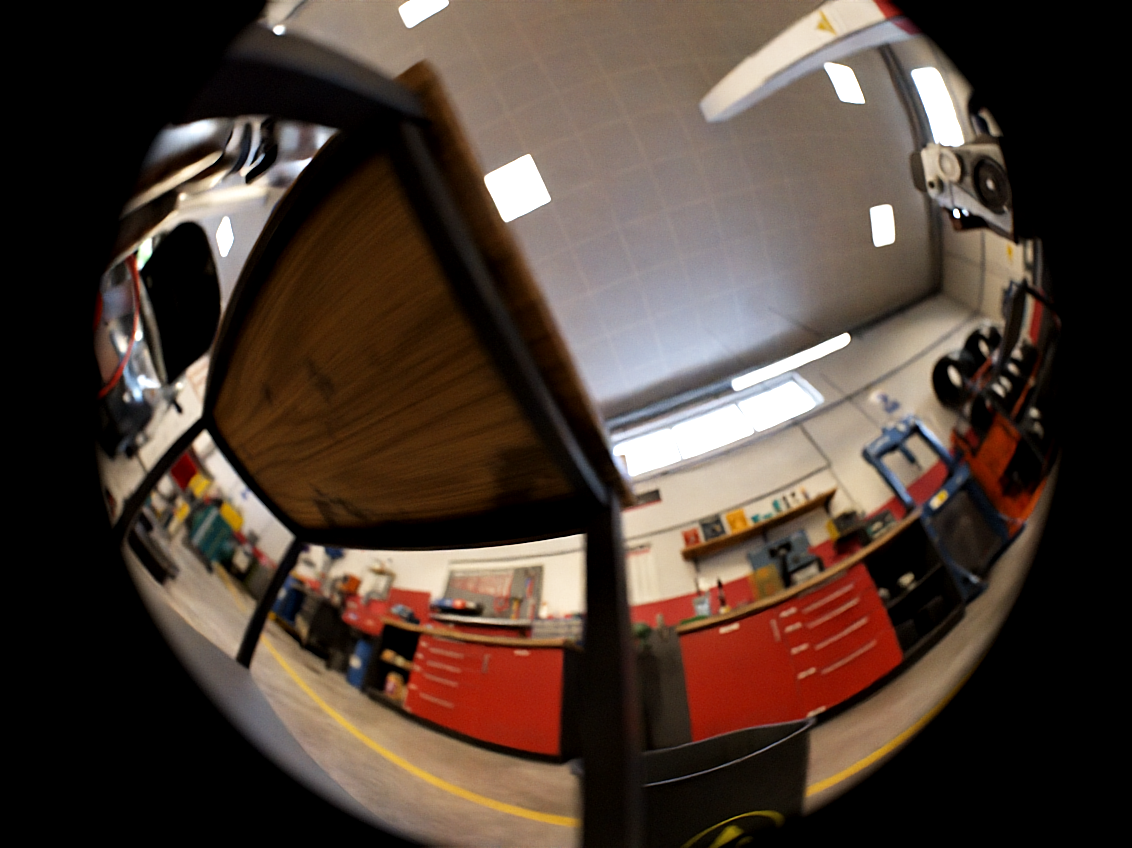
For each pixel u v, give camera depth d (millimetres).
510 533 431
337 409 376
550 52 1870
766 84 1174
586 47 1834
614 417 4282
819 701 450
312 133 213
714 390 3704
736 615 1106
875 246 2662
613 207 2868
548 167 2646
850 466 1945
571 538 2818
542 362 329
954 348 1331
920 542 766
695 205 2797
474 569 2806
